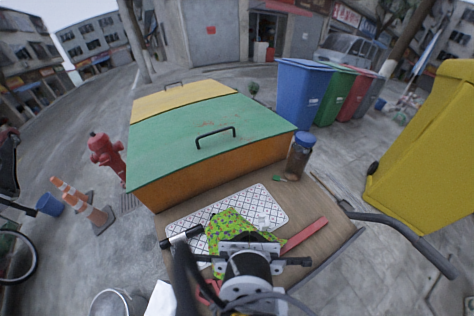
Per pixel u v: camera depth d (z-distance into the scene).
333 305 0.807
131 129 0.500
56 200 1.121
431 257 0.213
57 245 0.974
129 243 1.041
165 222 0.423
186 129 0.462
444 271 0.187
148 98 0.721
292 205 0.454
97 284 0.839
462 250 0.881
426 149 0.632
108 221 1.121
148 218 1.169
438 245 0.952
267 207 0.446
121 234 1.080
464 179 0.521
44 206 0.971
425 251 0.225
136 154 0.399
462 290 0.647
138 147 0.420
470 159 0.445
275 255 0.185
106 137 0.954
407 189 0.881
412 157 0.729
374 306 0.768
